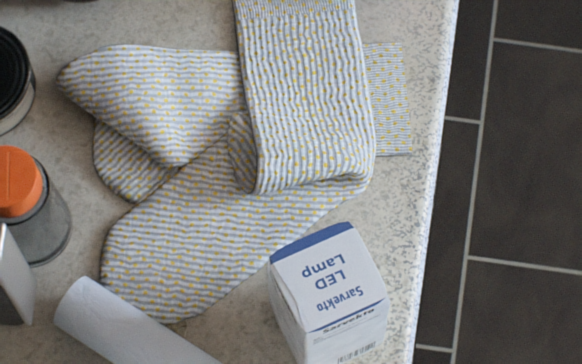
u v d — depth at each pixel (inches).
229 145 41.68
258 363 39.98
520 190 80.12
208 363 38.52
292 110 42.22
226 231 41.17
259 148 40.74
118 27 43.86
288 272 36.33
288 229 41.18
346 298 36.06
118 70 42.03
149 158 42.02
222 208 41.40
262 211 41.38
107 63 42.10
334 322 35.85
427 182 41.93
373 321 37.23
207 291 40.52
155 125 41.54
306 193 41.56
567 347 76.81
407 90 42.95
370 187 41.84
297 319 35.91
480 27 83.85
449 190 80.18
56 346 40.23
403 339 40.20
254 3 43.82
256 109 41.96
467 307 77.71
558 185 80.20
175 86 42.25
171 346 38.60
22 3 44.22
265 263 40.94
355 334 37.54
